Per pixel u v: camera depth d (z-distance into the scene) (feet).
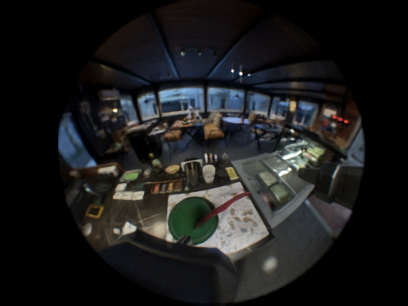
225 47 3.222
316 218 1.891
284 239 1.822
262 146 8.944
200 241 0.740
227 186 1.534
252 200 1.249
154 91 10.527
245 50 3.242
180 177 1.725
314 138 1.309
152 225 0.838
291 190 1.335
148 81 7.500
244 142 9.741
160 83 9.976
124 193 1.174
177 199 1.279
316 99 6.483
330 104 4.580
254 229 0.832
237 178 1.691
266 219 0.972
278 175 1.761
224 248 0.665
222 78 10.571
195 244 0.692
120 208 0.894
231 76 9.305
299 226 2.017
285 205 1.096
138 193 1.257
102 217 0.602
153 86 9.874
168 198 1.283
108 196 0.989
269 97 15.877
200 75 9.178
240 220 0.979
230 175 1.720
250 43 2.454
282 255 1.297
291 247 1.413
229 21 1.216
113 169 1.368
